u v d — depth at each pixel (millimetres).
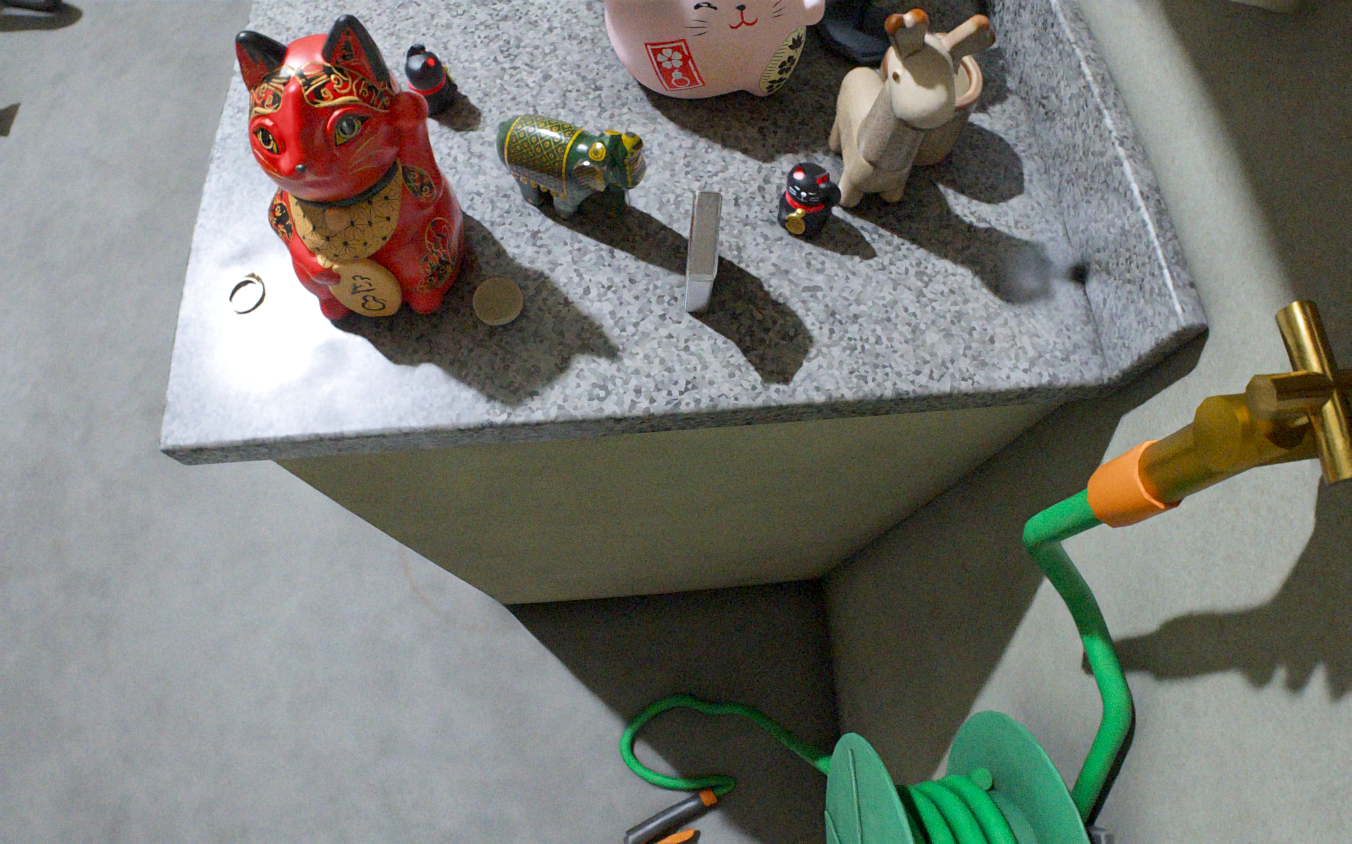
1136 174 357
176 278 1312
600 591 1101
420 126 300
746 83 421
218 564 1152
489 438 382
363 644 1132
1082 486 464
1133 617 411
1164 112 347
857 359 390
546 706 1124
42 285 1290
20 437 1188
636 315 390
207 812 1022
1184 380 358
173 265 1320
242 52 259
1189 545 360
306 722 1085
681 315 391
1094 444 448
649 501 605
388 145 297
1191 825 347
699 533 750
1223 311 324
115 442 1202
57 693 1052
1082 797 425
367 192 313
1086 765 419
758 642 1176
